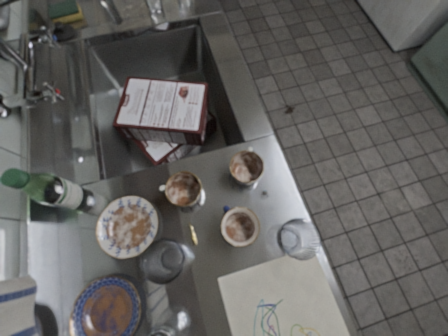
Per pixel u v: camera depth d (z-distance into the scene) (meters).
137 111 0.741
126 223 0.553
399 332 1.209
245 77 0.721
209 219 0.566
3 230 0.436
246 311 0.498
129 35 0.803
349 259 1.329
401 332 1.209
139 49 0.864
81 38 0.766
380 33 1.940
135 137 0.793
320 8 2.061
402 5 1.697
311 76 1.790
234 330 0.486
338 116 1.666
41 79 0.654
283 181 0.604
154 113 0.740
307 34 1.947
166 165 0.613
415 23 1.645
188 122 0.730
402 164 1.545
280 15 2.020
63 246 0.538
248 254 0.539
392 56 1.878
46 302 0.458
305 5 2.072
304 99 1.714
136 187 0.591
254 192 0.592
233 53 0.754
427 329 1.216
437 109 1.699
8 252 0.433
